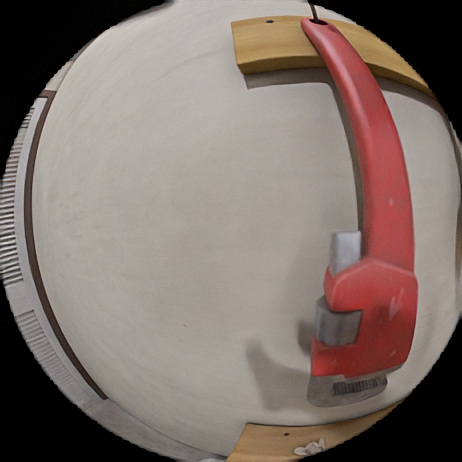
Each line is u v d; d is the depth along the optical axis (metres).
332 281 0.079
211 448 0.300
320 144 0.112
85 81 0.216
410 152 0.087
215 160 0.138
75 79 0.255
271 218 0.131
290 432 0.136
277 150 0.123
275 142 0.122
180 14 0.122
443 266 0.082
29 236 0.449
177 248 0.160
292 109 0.114
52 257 0.327
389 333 0.063
